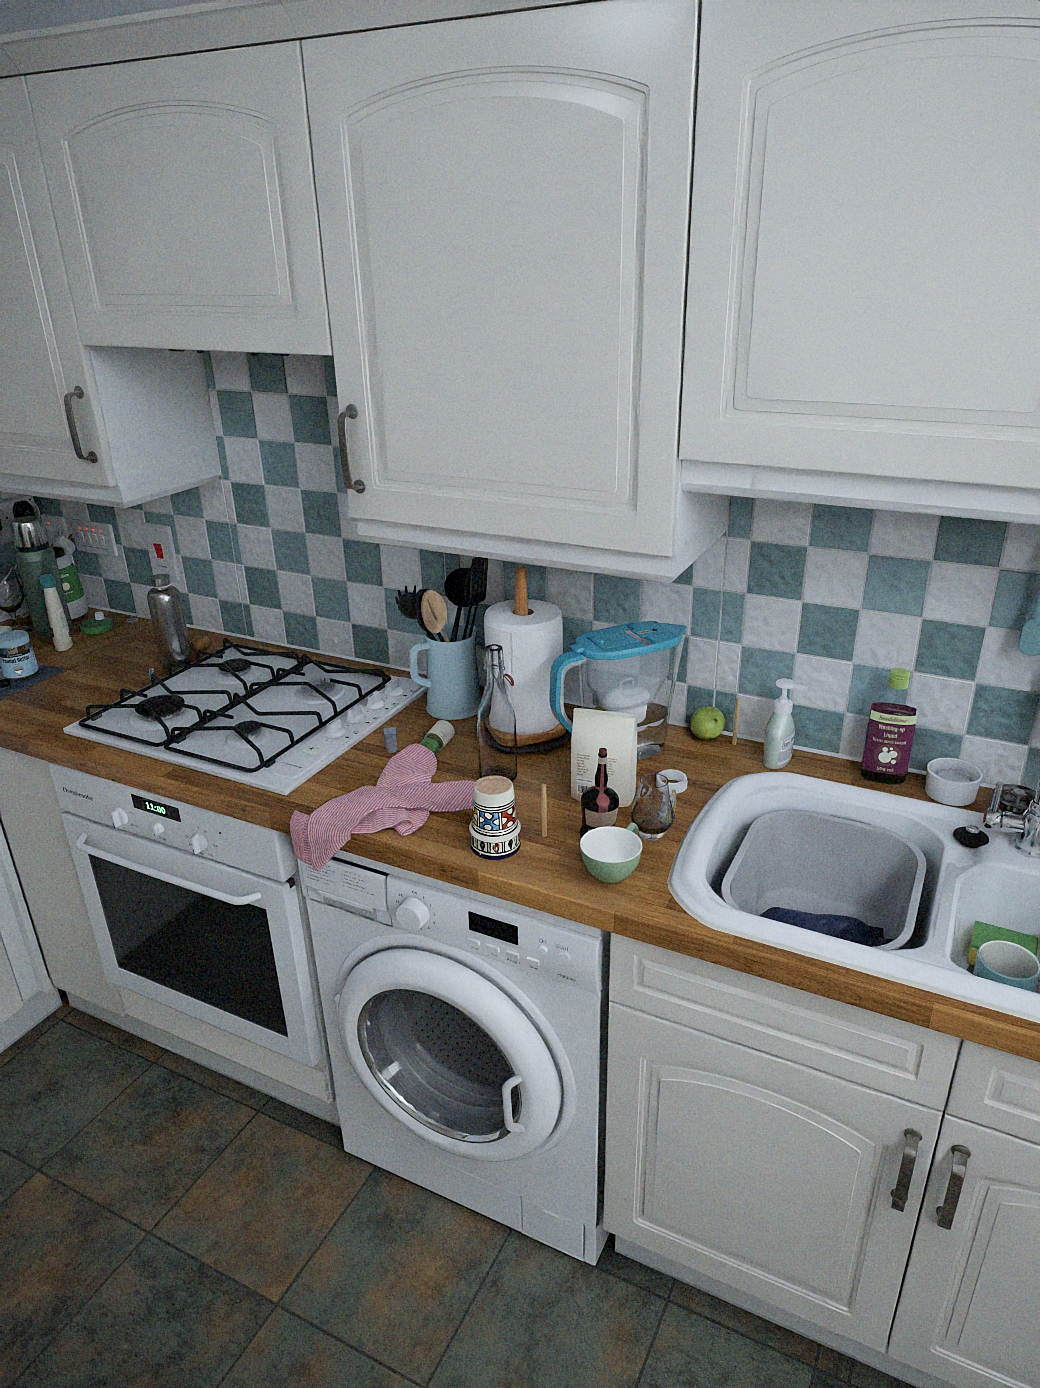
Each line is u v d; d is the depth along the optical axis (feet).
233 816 5.649
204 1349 5.661
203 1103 7.279
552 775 5.779
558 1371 5.515
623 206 4.225
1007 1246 4.427
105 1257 6.187
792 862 5.592
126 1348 5.675
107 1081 7.488
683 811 5.393
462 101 4.350
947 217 3.699
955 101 3.543
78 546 8.334
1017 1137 4.184
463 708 6.439
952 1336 4.827
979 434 3.957
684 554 4.980
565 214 4.346
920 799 5.460
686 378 4.398
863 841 5.372
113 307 5.798
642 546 4.836
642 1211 5.552
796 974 4.263
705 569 5.828
